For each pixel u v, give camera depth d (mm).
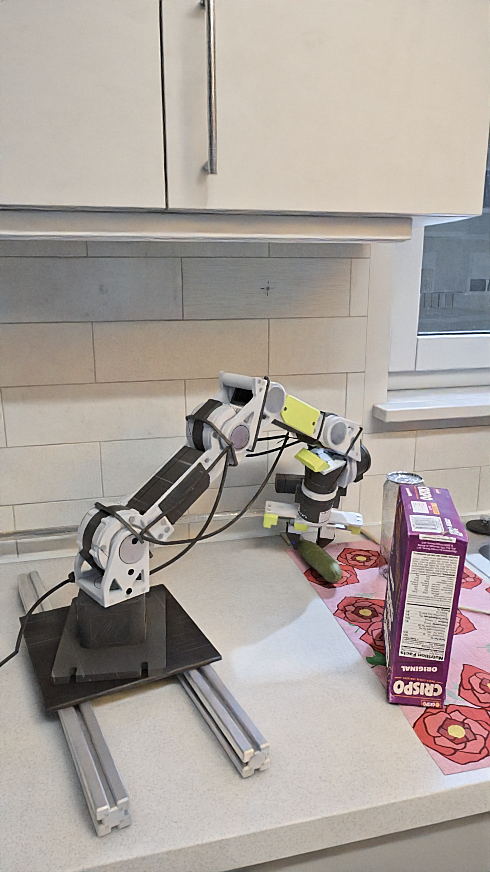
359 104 701
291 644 815
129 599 730
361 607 904
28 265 956
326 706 695
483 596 934
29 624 799
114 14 623
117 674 686
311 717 678
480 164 752
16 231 677
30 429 1016
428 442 1200
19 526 1051
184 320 1033
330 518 1015
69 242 961
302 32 668
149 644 738
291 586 970
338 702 702
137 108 648
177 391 1059
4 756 624
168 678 746
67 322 991
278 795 575
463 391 1281
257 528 1158
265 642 819
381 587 963
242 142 681
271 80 673
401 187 736
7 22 603
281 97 679
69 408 1023
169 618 811
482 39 716
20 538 1007
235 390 858
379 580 986
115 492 1076
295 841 552
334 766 609
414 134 724
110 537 709
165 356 1040
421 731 655
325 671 758
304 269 1059
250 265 1036
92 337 1005
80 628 727
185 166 673
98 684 679
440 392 1271
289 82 677
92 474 1059
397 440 1183
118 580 714
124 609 722
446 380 1321
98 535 706
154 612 809
